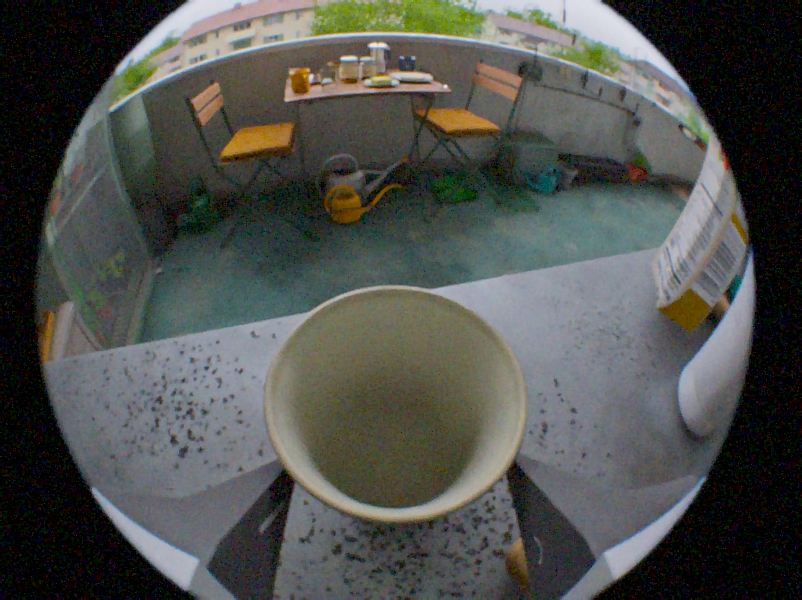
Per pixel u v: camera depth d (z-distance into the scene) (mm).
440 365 129
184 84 1256
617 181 2414
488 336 104
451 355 122
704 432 136
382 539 132
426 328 120
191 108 1013
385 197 1915
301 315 224
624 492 50
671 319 214
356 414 156
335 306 108
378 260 1540
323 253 1565
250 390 183
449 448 144
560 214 1914
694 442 147
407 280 1459
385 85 1153
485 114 1947
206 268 1480
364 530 135
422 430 158
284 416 89
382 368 140
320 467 107
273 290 1396
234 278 1437
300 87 1123
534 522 63
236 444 160
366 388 147
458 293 242
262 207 1835
